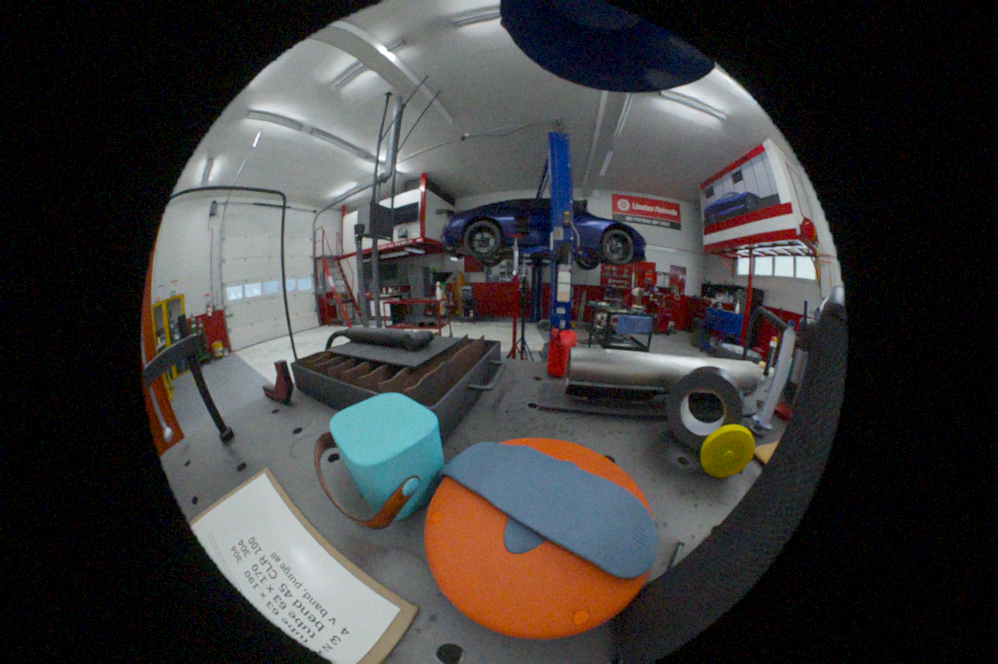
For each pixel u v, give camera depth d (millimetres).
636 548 68
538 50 126
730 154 1494
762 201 1298
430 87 1717
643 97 1405
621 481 123
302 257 4883
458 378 347
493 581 67
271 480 121
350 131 2256
